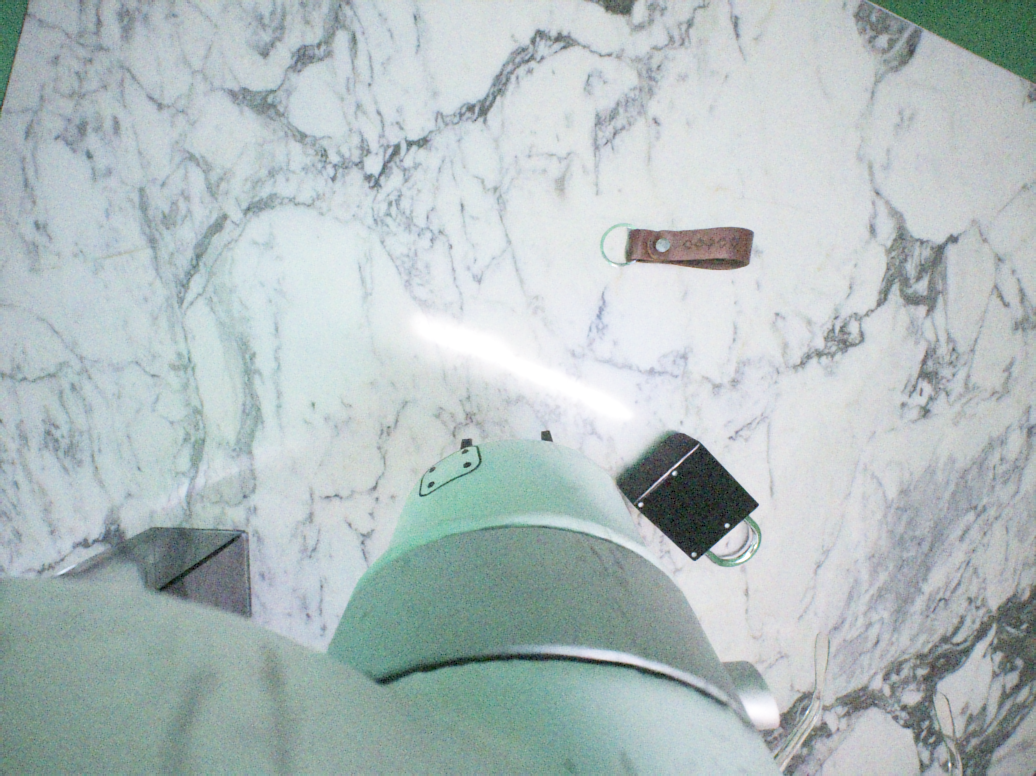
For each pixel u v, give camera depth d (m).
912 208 0.239
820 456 0.258
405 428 0.256
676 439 0.236
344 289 0.246
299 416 0.256
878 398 0.253
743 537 0.265
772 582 0.269
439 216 0.241
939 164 0.236
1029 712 0.280
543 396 0.254
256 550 0.267
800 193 0.238
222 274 0.245
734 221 0.240
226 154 0.237
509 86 0.232
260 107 0.233
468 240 0.242
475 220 0.241
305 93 0.232
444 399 0.254
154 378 0.253
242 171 0.238
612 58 0.230
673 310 0.247
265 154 0.236
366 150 0.236
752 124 0.234
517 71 0.231
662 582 0.057
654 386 0.253
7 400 0.255
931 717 0.281
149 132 0.235
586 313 0.247
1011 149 0.235
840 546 0.265
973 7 0.209
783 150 0.235
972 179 0.237
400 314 0.248
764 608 0.271
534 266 0.244
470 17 0.227
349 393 0.254
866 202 0.239
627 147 0.235
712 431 0.256
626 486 0.241
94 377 0.253
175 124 0.235
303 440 0.258
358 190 0.239
